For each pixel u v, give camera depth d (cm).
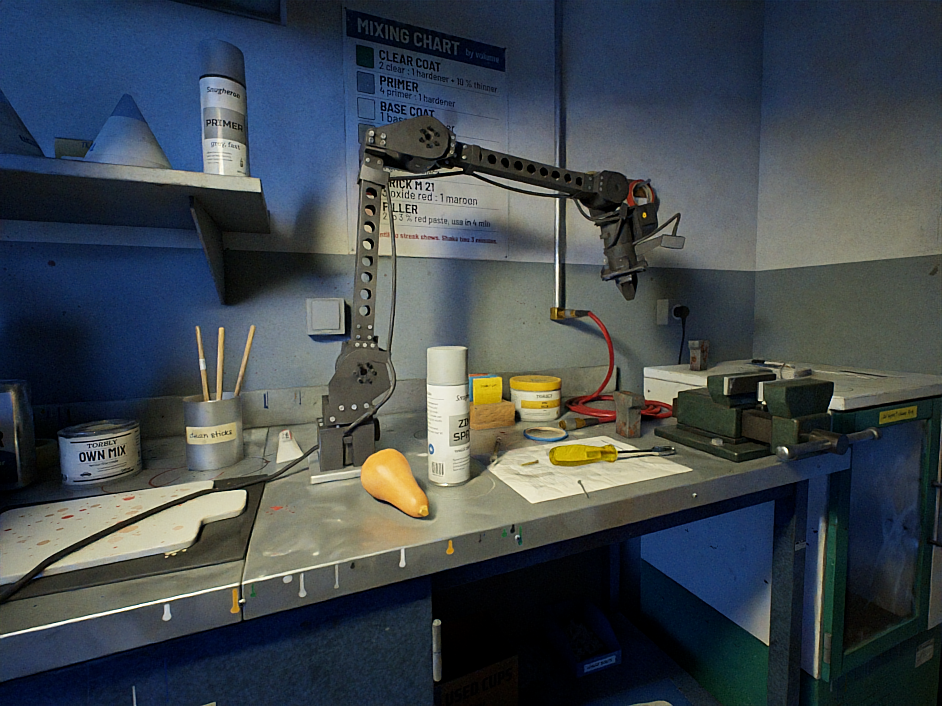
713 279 154.5
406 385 110.2
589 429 93.6
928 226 118.6
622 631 126.4
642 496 60.4
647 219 89.2
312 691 46.7
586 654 116.5
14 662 35.2
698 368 124.1
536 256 126.0
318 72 100.7
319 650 46.7
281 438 81.5
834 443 64.4
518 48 119.9
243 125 67.1
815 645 92.4
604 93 131.7
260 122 96.7
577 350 133.6
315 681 46.7
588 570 140.5
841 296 137.8
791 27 148.4
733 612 109.6
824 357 142.8
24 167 54.5
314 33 99.9
